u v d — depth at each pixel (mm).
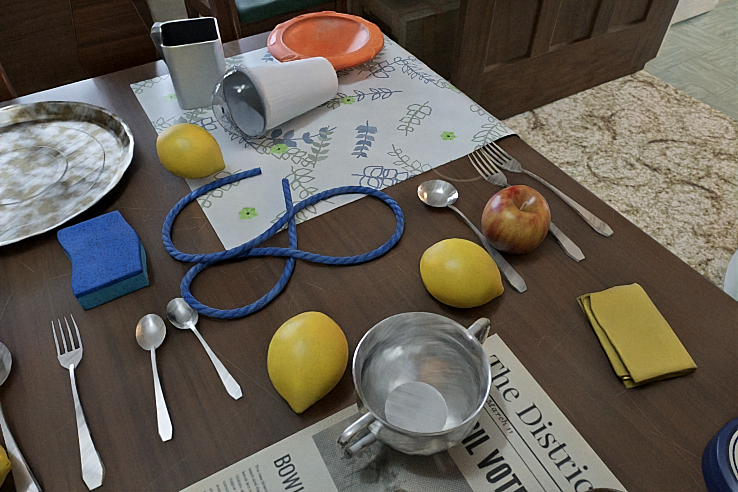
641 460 434
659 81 2260
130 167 684
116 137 717
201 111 767
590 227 611
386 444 396
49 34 1924
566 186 659
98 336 514
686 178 1839
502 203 542
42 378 484
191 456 436
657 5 2076
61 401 469
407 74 830
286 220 598
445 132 732
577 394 473
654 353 483
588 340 510
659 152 1936
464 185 660
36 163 684
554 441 438
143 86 812
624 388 477
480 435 441
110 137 720
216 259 560
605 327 503
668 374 483
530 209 550
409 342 450
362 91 802
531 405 459
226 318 528
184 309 532
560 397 471
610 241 597
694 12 2618
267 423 455
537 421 449
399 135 728
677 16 2562
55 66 1974
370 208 633
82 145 709
